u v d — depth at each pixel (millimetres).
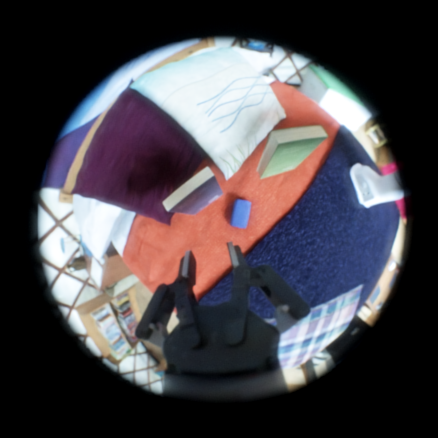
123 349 673
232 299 79
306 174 420
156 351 1231
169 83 171
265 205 439
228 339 53
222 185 456
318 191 402
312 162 419
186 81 184
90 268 563
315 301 405
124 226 523
